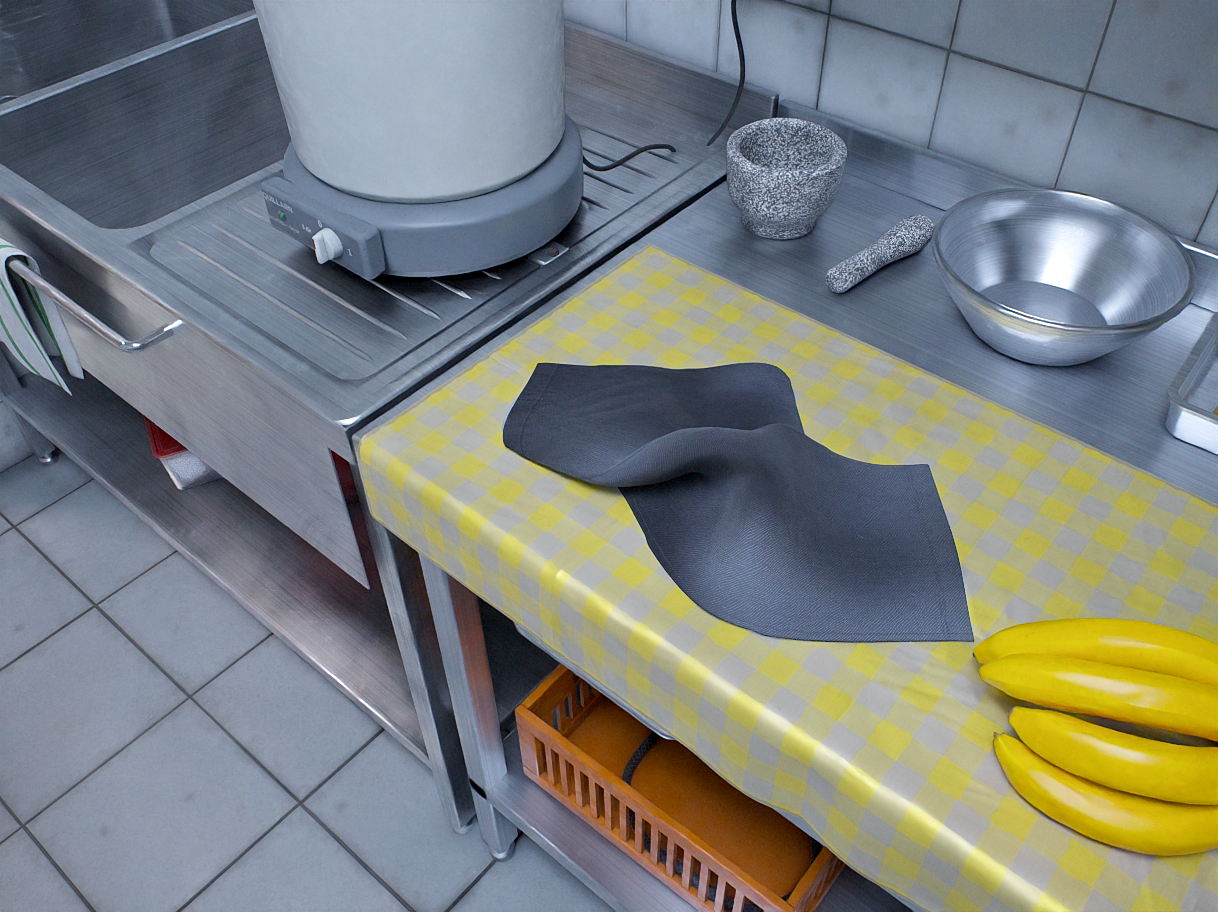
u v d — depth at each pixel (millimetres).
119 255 1154
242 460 1218
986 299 945
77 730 1733
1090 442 936
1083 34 1019
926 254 1146
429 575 1097
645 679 812
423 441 943
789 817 866
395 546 1116
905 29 1135
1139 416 960
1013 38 1065
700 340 1041
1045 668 678
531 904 1525
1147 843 646
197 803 1640
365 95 981
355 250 1065
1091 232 1077
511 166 1075
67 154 1484
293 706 1762
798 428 917
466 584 940
